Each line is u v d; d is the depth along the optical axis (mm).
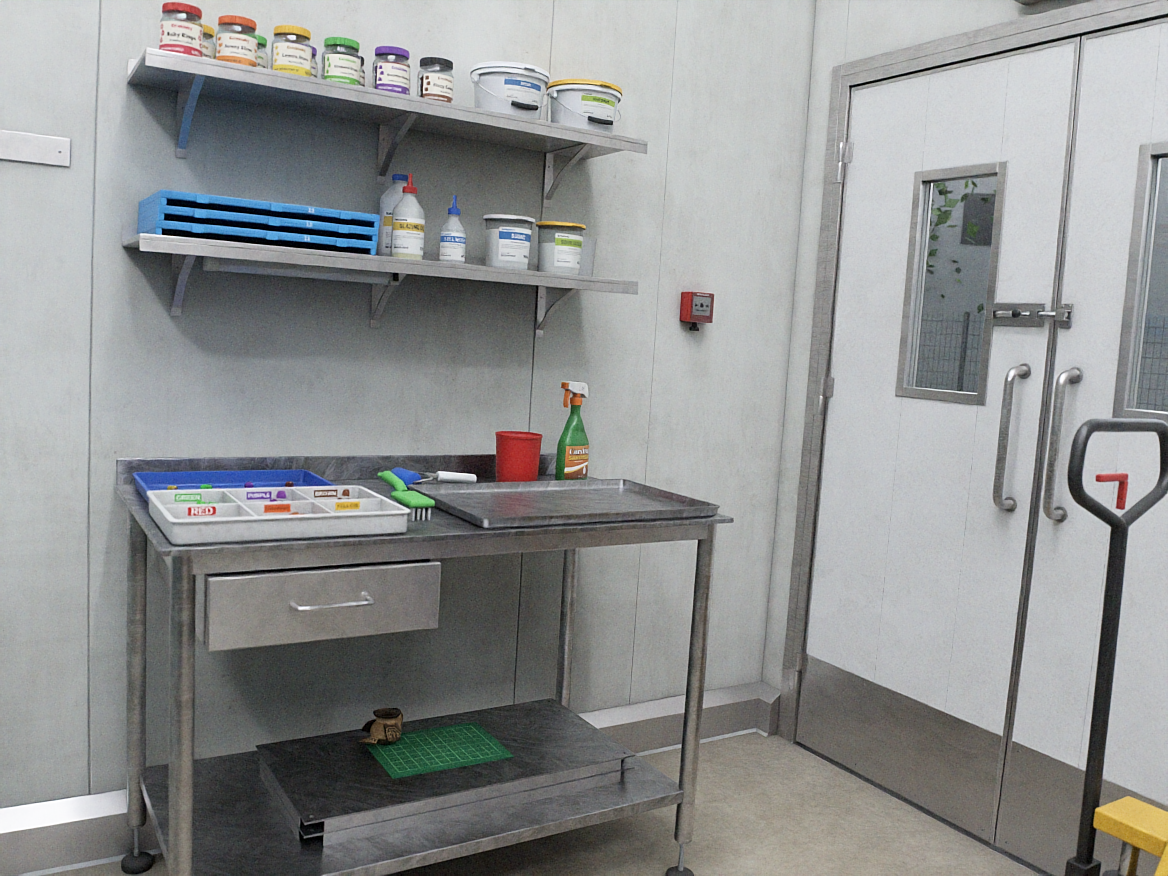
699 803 2744
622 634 3018
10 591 2116
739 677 3300
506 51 2586
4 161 2014
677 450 3045
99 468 2185
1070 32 2369
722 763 3020
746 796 2804
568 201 2739
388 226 2361
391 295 2501
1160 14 2179
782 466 3268
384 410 2527
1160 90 2194
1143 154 2228
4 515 2093
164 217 2009
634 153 2835
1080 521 2371
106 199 2127
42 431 2114
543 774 2204
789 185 3160
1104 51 2308
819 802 2790
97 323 2148
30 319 2076
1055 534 2428
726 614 3235
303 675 2495
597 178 2779
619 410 2913
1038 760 2459
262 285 2328
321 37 2329
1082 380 2366
